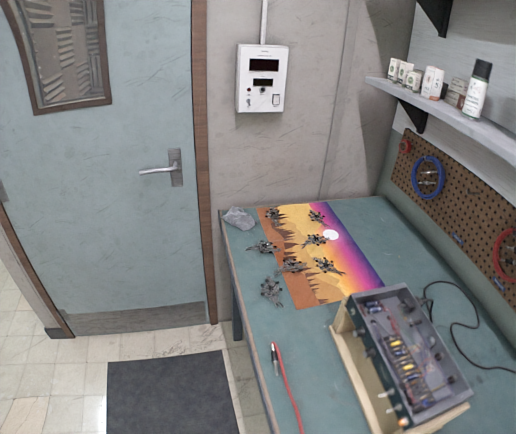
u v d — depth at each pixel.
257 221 1.086
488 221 0.760
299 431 0.523
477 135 0.559
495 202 0.728
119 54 0.787
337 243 1.012
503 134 0.592
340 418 0.546
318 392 0.597
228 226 1.052
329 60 0.969
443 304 0.807
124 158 0.993
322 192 1.305
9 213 0.965
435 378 0.506
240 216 1.038
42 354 1.353
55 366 1.315
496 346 0.670
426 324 0.578
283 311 0.776
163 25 0.773
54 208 1.020
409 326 0.593
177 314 1.559
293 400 0.578
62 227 1.077
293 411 0.560
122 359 1.436
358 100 1.089
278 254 0.951
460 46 0.756
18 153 0.853
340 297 0.822
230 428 1.205
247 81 0.893
